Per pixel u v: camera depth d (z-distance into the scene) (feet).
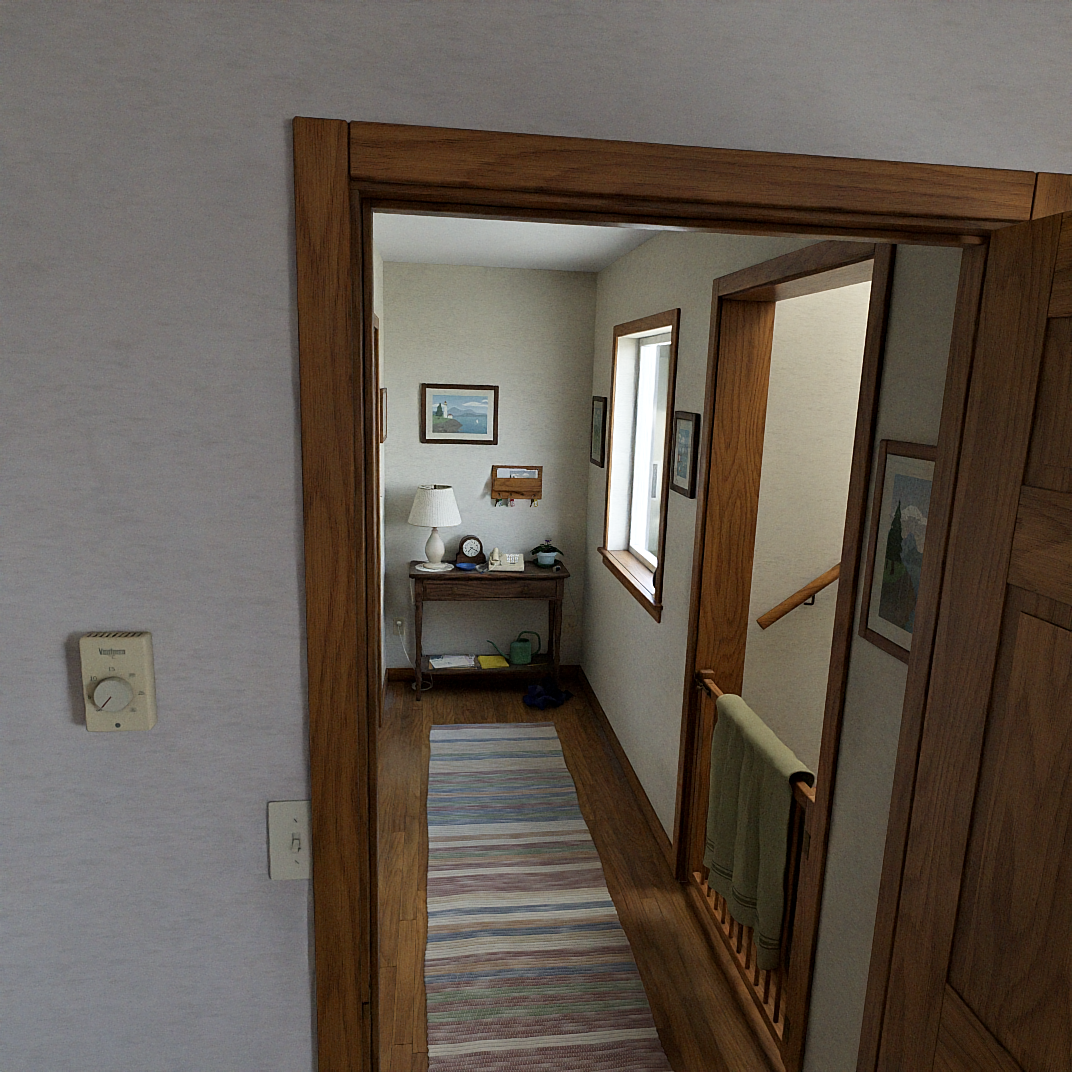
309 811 3.350
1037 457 2.987
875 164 3.093
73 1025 3.420
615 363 12.985
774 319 8.369
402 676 15.580
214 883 3.376
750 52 2.996
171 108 2.777
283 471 3.074
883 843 5.280
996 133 3.181
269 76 2.798
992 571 3.205
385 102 2.864
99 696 3.019
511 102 2.919
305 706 3.274
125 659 3.047
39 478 2.961
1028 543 3.013
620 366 13.006
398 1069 6.875
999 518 3.167
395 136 2.845
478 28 2.856
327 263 2.900
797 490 8.786
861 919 5.545
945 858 3.489
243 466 3.050
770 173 3.046
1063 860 2.843
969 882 3.352
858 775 5.592
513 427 14.935
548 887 9.379
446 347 14.481
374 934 3.660
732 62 2.994
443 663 14.921
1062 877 2.847
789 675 9.231
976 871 3.310
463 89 2.889
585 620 15.541
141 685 3.075
